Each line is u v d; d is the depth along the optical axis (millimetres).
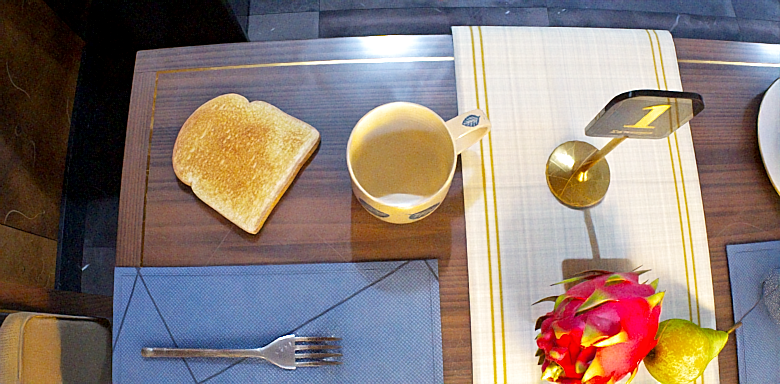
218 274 481
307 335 467
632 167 502
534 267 480
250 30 1384
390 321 469
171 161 511
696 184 496
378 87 526
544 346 403
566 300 409
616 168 502
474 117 443
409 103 432
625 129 375
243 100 513
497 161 504
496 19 1381
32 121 1064
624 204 493
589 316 381
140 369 460
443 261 484
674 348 397
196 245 490
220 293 477
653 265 478
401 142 501
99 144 1313
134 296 477
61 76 1179
